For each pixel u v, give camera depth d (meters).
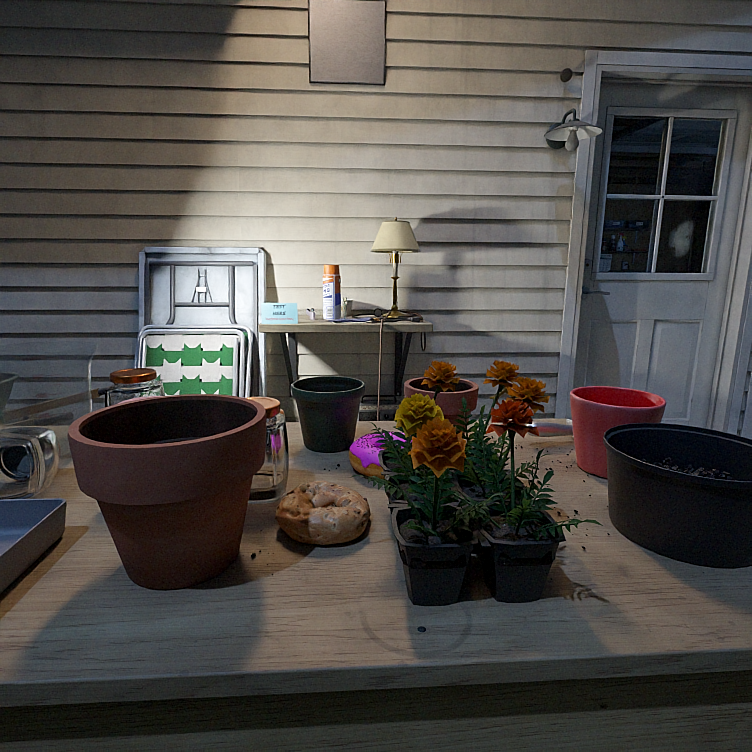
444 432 0.315
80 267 2.400
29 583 0.389
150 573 0.374
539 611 0.359
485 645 0.326
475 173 2.428
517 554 0.351
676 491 0.407
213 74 2.260
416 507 0.398
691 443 0.519
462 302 2.550
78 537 0.456
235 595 0.376
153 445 0.332
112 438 0.426
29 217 2.339
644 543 0.441
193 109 2.281
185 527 0.362
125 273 2.416
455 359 2.615
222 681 0.304
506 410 0.388
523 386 0.427
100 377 2.518
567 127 2.276
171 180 2.341
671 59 2.363
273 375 2.573
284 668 0.307
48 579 0.394
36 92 2.231
